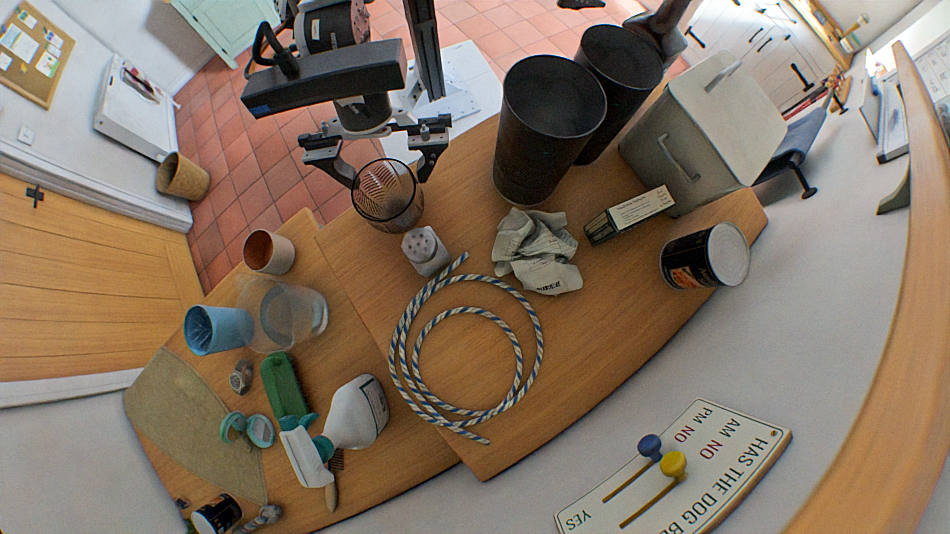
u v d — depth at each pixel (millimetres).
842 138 364
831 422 108
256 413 506
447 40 1486
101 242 672
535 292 428
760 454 139
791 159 381
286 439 255
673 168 369
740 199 454
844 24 526
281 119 1416
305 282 545
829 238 252
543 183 357
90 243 606
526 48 1483
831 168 349
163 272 1029
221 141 1403
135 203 893
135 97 905
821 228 283
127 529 242
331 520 476
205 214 1341
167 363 509
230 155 1389
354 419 385
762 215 451
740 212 450
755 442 152
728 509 124
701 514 136
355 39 189
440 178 449
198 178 1257
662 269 428
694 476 173
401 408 517
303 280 545
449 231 438
